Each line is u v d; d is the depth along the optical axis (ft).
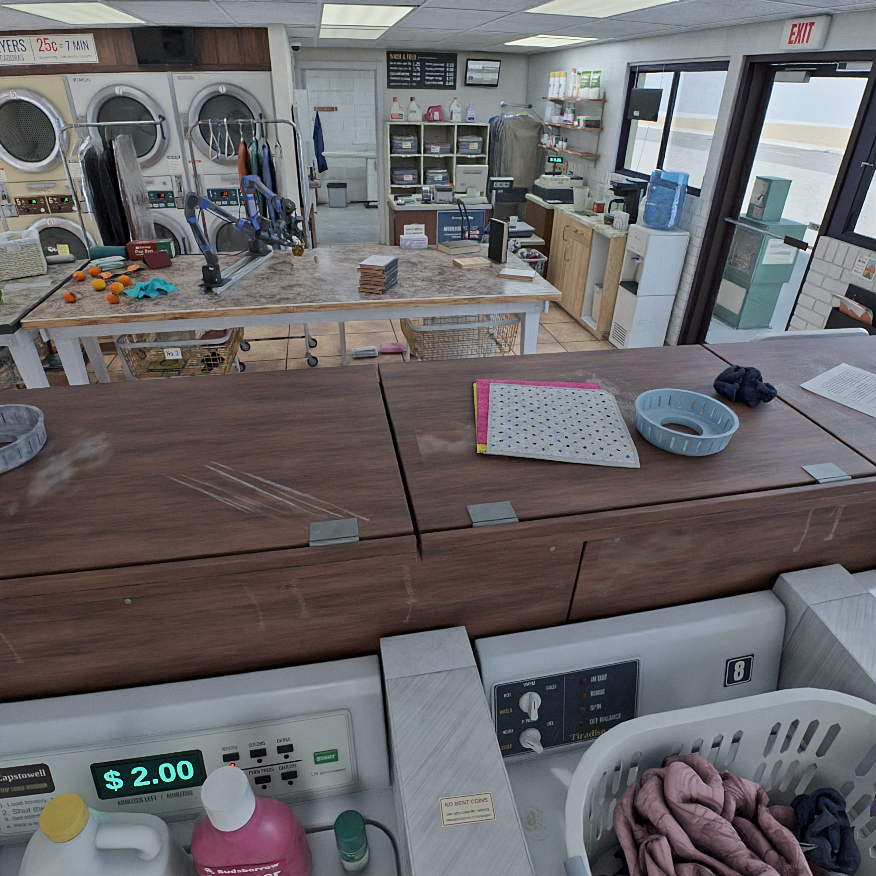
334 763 2.540
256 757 2.457
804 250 10.314
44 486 2.480
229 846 1.893
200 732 2.372
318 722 2.479
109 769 2.331
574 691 2.713
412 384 3.420
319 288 9.364
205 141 15.082
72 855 1.704
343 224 27.980
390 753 2.596
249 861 1.929
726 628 2.830
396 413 3.113
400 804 2.108
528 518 2.393
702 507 2.484
